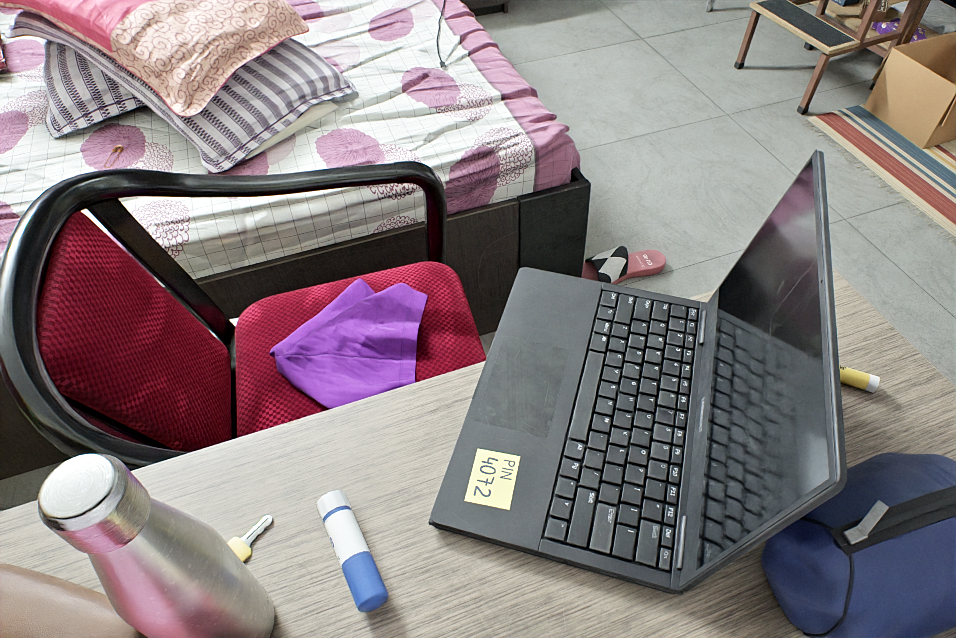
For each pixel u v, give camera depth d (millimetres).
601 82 2437
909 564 407
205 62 1231
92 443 627
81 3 1215
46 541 536
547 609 498
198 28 1254
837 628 436
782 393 432
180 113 1217
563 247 1520
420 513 548
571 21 2758
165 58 1217
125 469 323
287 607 500
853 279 1767
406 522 543
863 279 1766
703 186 2032
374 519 545
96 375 728
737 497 445
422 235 1352
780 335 467
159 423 804
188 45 1233
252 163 1303
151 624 373
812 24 2206
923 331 1647
